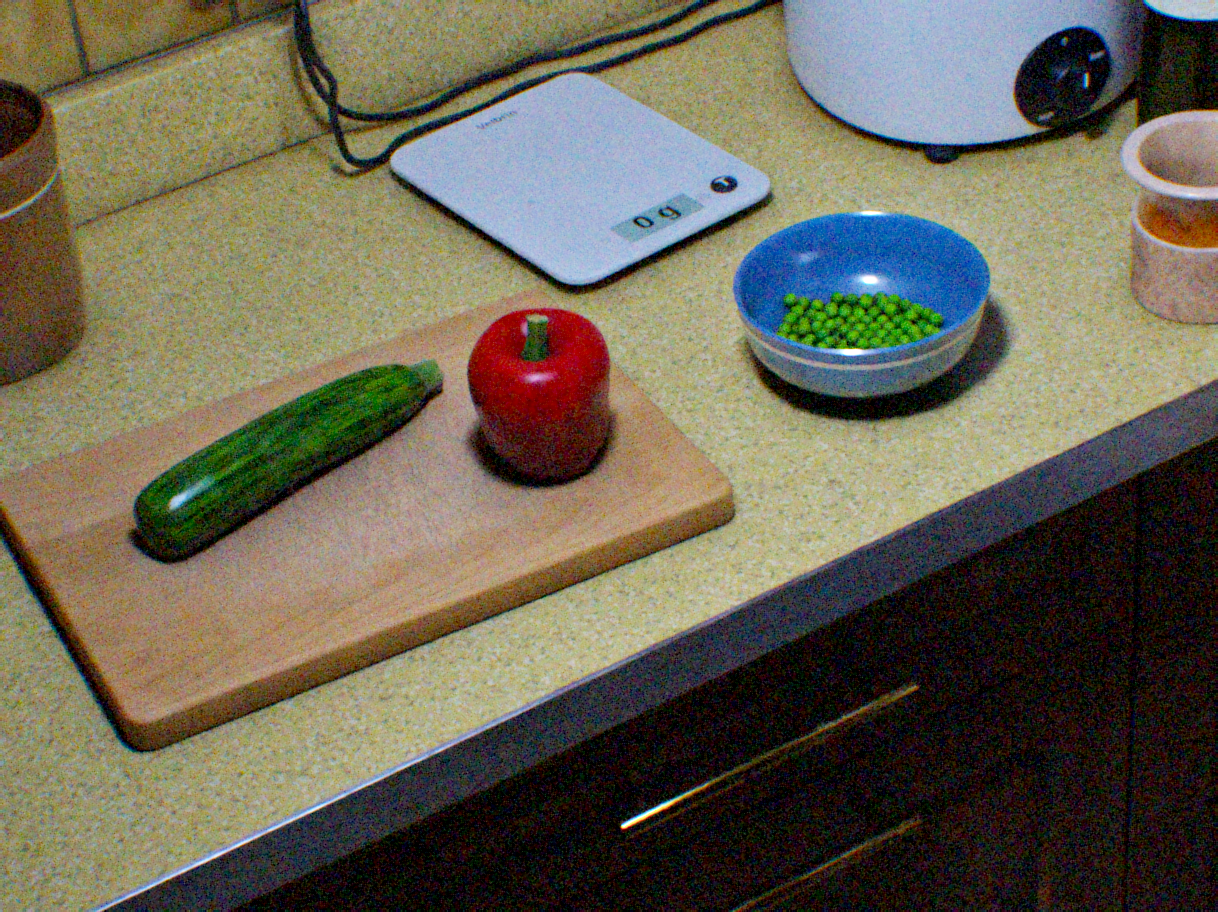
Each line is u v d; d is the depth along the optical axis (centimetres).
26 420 173.2
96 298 183.5
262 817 143.5
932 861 180.8
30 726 150.5
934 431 164.7
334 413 160.9
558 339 157.4
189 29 190.7
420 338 172.8
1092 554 174.1
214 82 191.0
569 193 185.6
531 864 160.5
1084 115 188.8
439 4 197.7
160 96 189.3
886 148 190.3
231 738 148.4
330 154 195.8
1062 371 168.4
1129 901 195.1
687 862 167.7
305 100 195.6
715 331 174.7
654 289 179.0
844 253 173.4
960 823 180.6
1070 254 178.3
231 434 158.9
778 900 166.7
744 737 166.2
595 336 157.1
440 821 155.9
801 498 160.7
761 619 154.6
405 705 149.4
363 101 198.3
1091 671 179.9
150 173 191.8
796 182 187.8
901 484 161.0
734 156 187.7
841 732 162.5
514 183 187.2
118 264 186.6
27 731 150.2
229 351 177.4
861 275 173.6
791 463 163.4
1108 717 183.3
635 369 172.2
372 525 158.4
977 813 181.1
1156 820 192.0
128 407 173.4
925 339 161.2
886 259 173.3
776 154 190.9
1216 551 180.9
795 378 164.1
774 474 162.7
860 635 166.7
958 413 165.9
